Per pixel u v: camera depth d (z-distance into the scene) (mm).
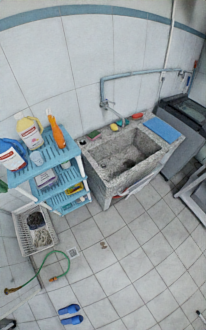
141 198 1337
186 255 839
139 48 536
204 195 949
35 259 1096
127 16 355
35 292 786
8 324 557
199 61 756
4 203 1116
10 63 377
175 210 1157
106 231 1197
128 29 420
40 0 219
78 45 434
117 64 591
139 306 660
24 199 1241
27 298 654
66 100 660
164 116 985
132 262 953
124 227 1186
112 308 700
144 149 977
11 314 681
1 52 322
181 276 728
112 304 726
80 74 567
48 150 637
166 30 451
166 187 1345
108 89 719
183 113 801
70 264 1038
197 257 783
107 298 774
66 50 435
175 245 939
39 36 339
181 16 362
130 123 965
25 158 585
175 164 1121
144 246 1023
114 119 973
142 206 1280
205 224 868
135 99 893
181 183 1325
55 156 608
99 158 1018
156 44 534
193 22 399
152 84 829
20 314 692
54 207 1051
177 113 840
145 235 1088
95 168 759
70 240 1194
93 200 1431
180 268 781
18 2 196
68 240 1197
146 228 1128
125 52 538
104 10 314
